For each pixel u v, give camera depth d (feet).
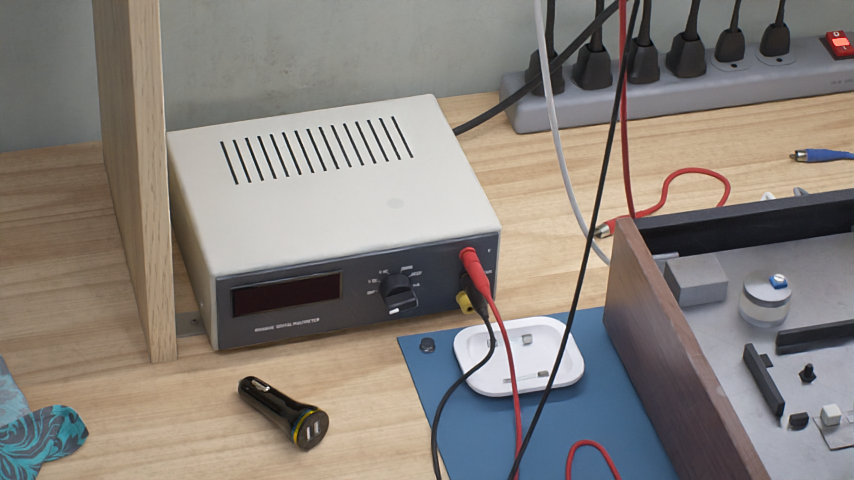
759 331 4.381
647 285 4.373
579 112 5.327
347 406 4.529
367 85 5.439
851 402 4.218
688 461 4.266
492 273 4.693
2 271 4.840
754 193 5.187
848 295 4.485
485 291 4.520
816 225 4.705
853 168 5.286
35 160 5.181
